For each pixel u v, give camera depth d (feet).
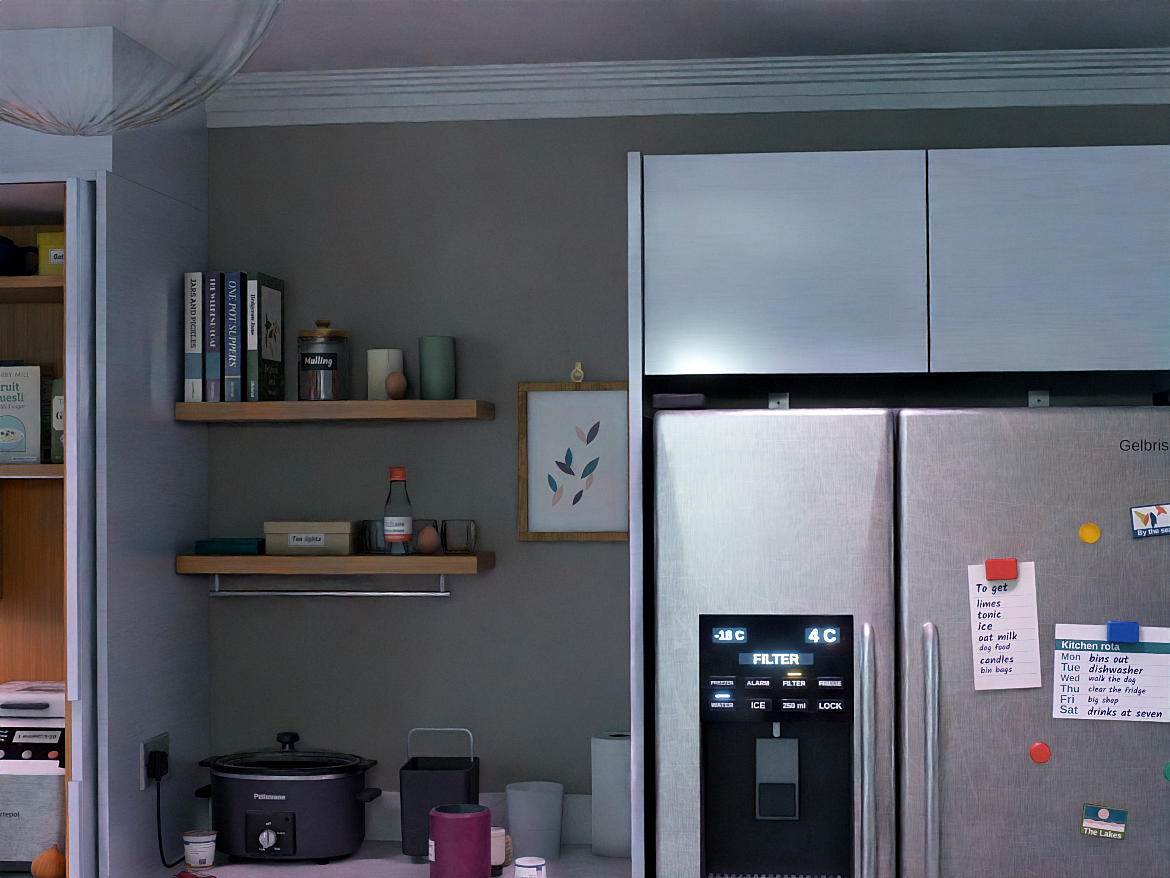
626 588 12.761
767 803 10.493
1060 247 10.469
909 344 10.555
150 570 11.890
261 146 13.079
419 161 12.954
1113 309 10.433
